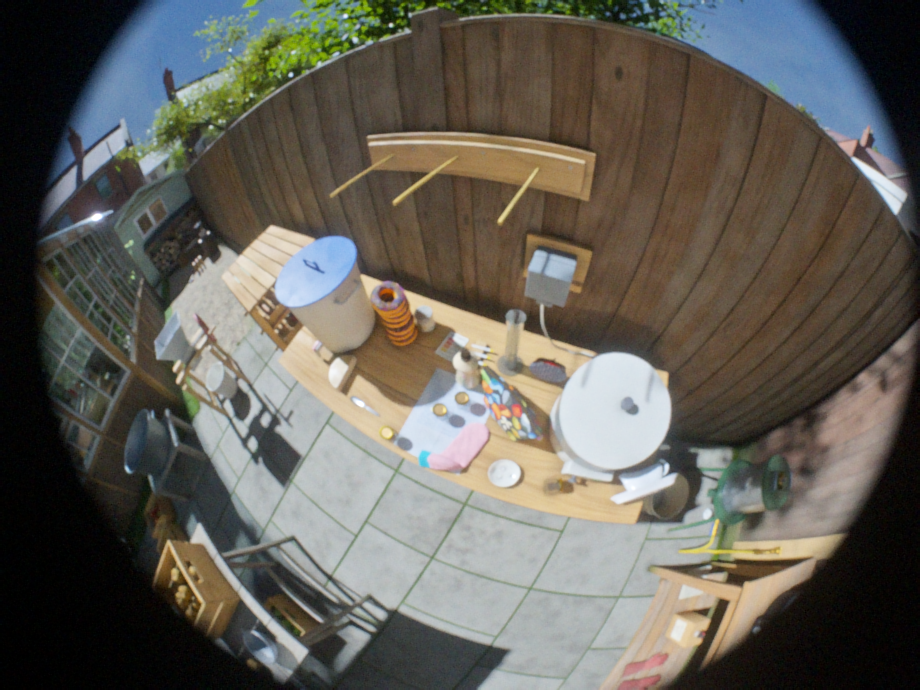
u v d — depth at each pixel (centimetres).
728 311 55.5
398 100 57.1
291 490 102.6
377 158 70.0
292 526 82.5
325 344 83.6
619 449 47.9
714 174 36.5
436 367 85.0
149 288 181.4
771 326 46.2
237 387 150.3
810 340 35.4
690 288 59.5
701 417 96.8
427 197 79.8
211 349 117.3
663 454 116.5
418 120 61.0
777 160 22.7
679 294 62.9
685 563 50.3
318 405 152.6
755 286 44.4
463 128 58.2
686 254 54.1
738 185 34.2
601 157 49.6
